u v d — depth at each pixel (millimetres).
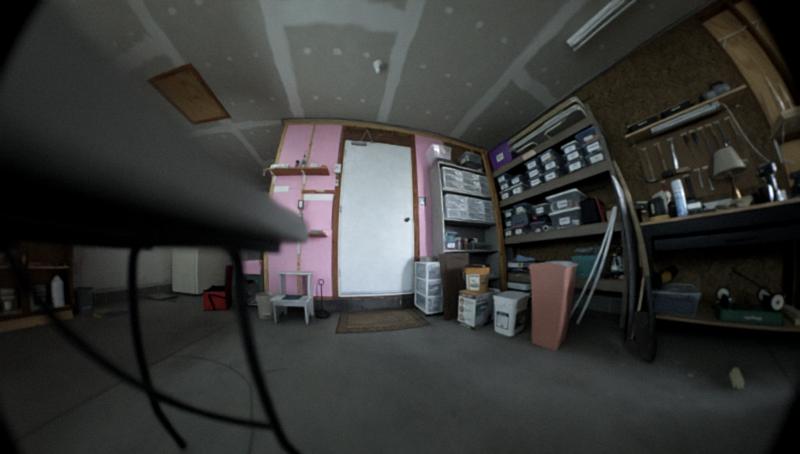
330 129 1996
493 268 2245
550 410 364
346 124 2055
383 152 2155
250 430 312
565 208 1234
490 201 2293
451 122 2065
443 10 666
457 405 528
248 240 207
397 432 420
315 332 1267
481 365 788
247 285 2948
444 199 2006
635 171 675
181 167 54
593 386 366
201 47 508
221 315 1233
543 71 963
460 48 987
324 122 1979
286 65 1053
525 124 1808
